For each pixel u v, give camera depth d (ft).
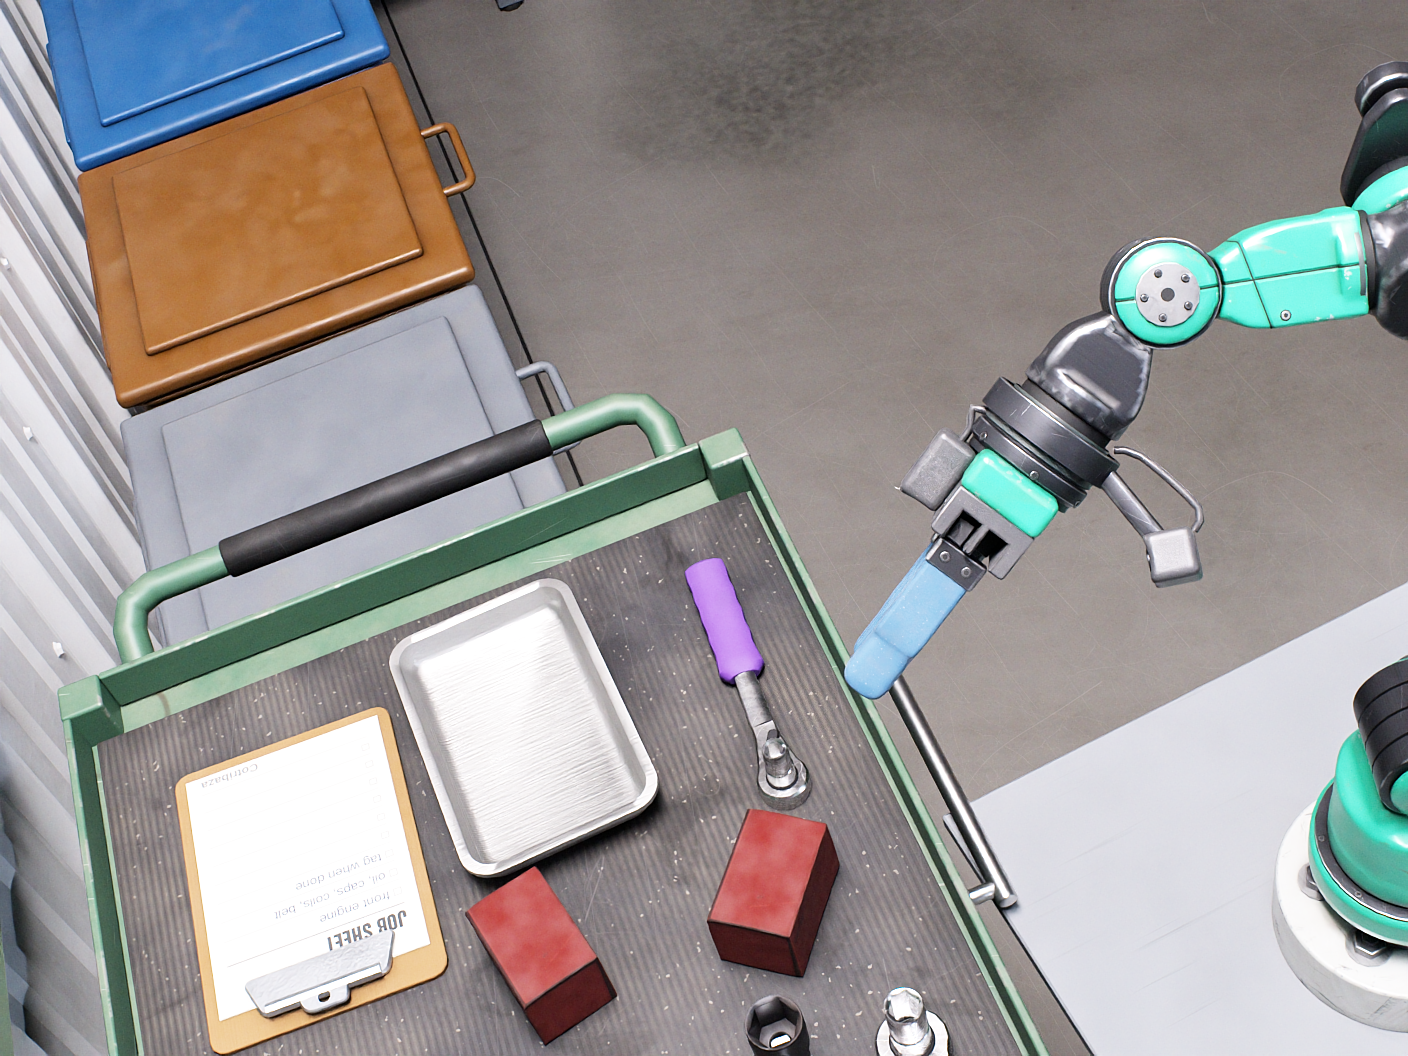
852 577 7.827
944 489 2.425
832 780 3.871
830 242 9.093
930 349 8.539
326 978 3.769
